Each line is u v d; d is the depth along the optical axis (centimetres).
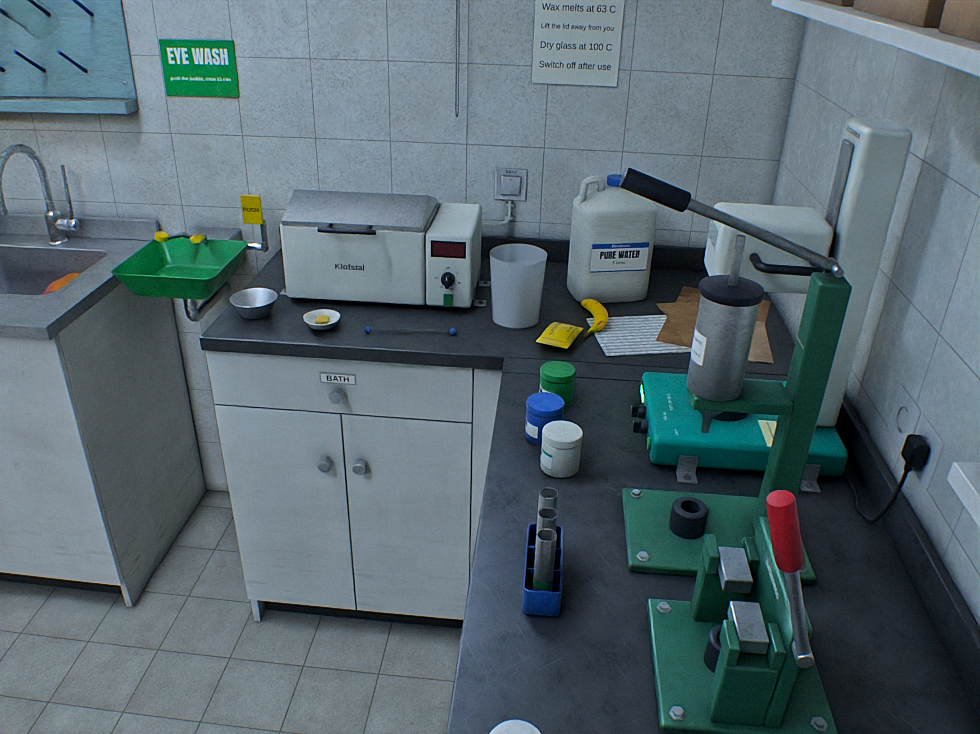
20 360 181.8
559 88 195.8
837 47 160.5
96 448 198.3
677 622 101.1
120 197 220.9
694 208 93.9
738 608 87.5
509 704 91.4
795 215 120.8
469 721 89.3
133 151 214.0
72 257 217.9
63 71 204.4
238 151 211.3
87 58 202.2
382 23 192.3
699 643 98.1
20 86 207.3
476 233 186.2
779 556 72.4
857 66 148.9
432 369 172.1
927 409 114.0
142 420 221.3
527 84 196.1
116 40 199.4
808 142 176.7
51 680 198.2
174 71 202.2
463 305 183.9
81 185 220.2
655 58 190.2
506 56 193.3
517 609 104.5
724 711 86.6
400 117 203.0
